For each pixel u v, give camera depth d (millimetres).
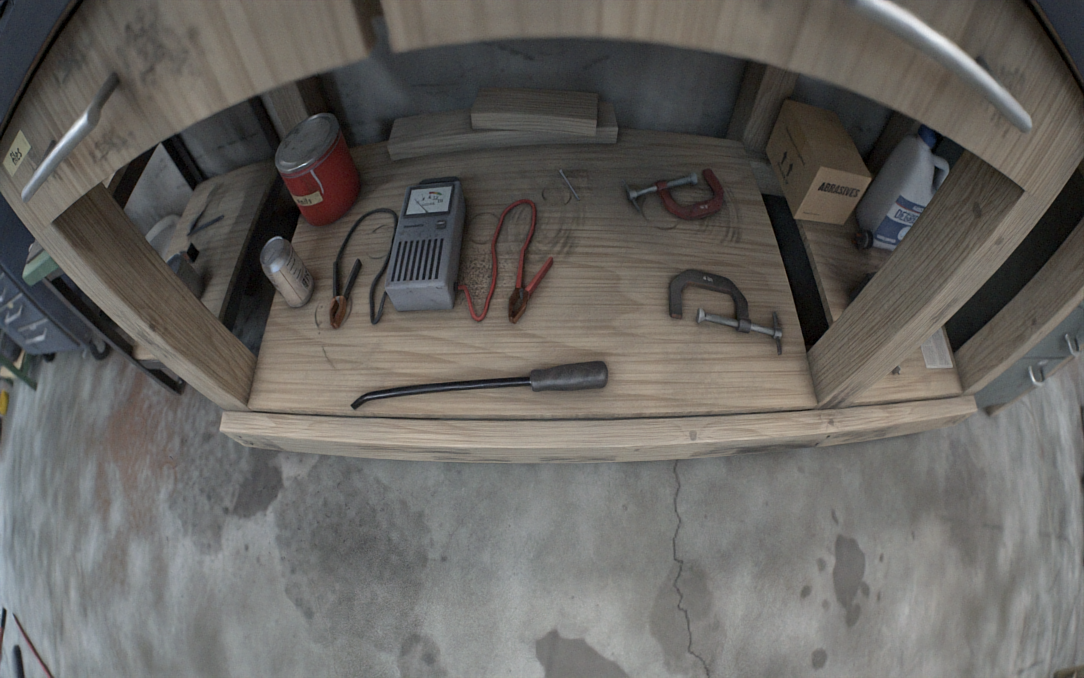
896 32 92
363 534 776
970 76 88
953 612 623
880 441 824
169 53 119
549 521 790
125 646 585
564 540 776
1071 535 569
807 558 736
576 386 607
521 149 829
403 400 622
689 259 717
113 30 87
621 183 788
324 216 743
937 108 144
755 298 687
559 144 833
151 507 759
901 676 593
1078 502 609
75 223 224
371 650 686
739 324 645
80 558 651
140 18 93
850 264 723
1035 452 748
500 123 786
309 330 673
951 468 777
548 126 781
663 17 147
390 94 857
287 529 771
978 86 89
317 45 147
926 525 728
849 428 609
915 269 366
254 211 846
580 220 750
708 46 156
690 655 682
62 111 98
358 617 710
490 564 759
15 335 625
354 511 793
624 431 620
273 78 155
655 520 786
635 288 693
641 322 669
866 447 821
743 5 136
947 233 302
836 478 798
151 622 635
